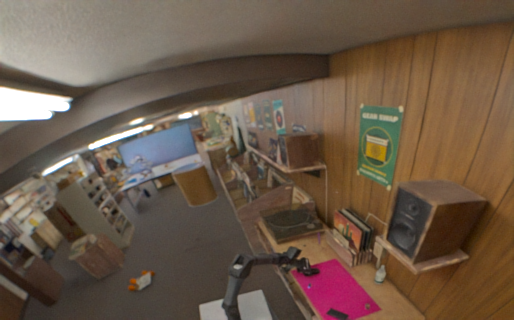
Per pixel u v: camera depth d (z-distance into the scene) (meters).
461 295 0.933
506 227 0.584
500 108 0.310
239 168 2.572
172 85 0.412
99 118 0.382
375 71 0.452
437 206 0.513
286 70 0.538
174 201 3.820
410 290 1.286
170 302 2.324
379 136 0.765
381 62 0.389
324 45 0.342
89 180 1.903
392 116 0.622
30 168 0.622
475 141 0.465
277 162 1.987
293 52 0.415
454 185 0.593
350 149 0.994
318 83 0.734
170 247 2.894
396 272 1.322
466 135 0.471
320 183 1.546
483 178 0.543
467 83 0.296
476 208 0.573
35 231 2.407
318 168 1.308
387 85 0.492
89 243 2.153
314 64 0.530
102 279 2.569
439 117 0.483
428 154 0.646
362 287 1.397
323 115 0.949
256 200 2.045
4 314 1.678
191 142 3.529
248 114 2.055
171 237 3.041
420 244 0.653
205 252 2.795
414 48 0.255
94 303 2.317
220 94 0.970
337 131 0.967
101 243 2.217
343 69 0.533
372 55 0.371
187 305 2.302
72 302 2.329
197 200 3.460
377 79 0.490
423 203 0.553
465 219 0.608
